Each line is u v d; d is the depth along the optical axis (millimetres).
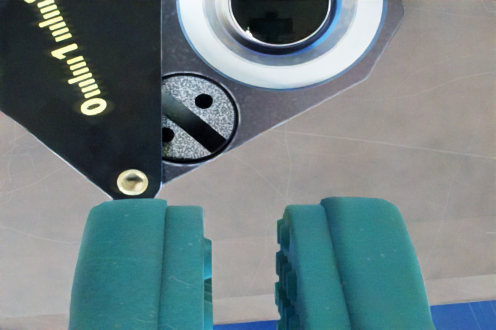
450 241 175
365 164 172
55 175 171
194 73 154
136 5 149
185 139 156
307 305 82
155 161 153
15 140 170
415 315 81
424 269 175
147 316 79
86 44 150
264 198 173
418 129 171
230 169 172
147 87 152
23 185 171
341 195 173
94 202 172
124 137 153
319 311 81
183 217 94
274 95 154
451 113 171
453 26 169
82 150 152
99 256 87
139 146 153
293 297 87
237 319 182
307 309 81
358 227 91
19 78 150
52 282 174
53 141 152
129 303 81
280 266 96
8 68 150
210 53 155
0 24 149
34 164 170
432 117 171
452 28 169
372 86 170
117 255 87
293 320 85
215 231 173
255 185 172
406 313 81
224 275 175
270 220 173
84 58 150
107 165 153
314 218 94
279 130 171
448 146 172
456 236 175
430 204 174
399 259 88
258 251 174
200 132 157
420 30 169
